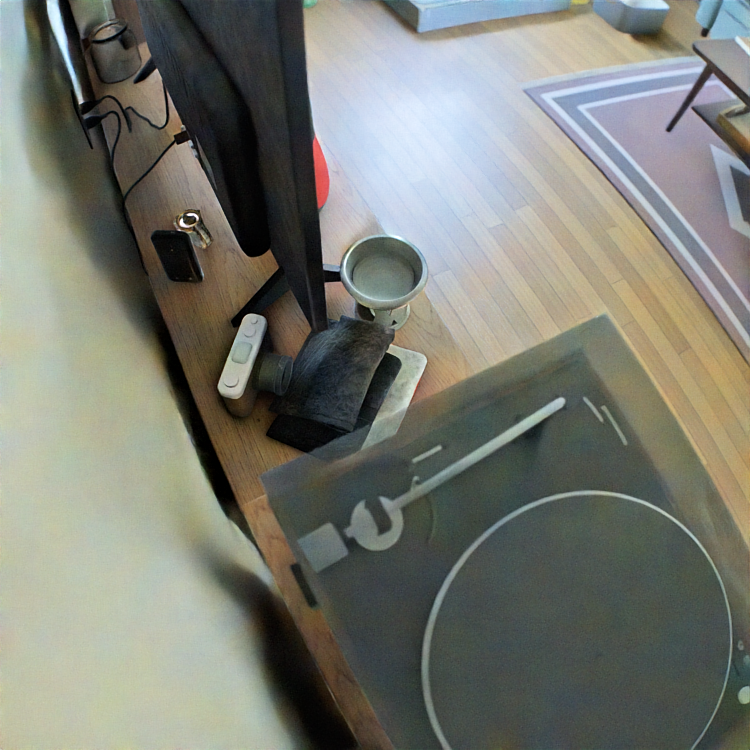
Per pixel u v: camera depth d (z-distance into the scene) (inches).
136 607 10.63
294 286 33.91
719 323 62.30
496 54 80.76
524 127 73.70
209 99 24.95
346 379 33.32
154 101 46.48
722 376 59.55
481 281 63.36
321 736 24.89
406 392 34.00
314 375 34.14
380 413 33.75
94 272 22.69
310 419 32.82
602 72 80.41
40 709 5.23
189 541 19.47
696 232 67.39
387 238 34.61
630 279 64.17
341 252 39.65
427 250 64.82
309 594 19.09
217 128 25.33
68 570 8.22
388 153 70.78
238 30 20.74
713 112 69.05
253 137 26.98
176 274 37.53
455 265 64.10
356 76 77.30
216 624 17.03
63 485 9.77
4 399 8.47
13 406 8.77
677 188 70.37
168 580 14.16
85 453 12.04
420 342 37.05
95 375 16.11
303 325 37.40
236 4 19.27
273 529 23.80
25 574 6.67
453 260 64.36
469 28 83.72
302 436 33.33
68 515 9.36
